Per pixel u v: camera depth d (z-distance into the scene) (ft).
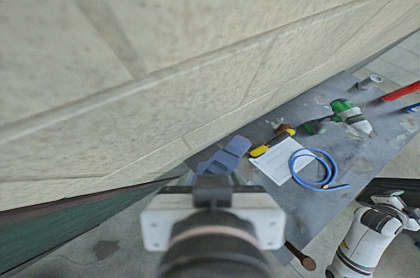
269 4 0.391
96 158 0.625
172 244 0.231
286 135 1.742
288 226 1.679
